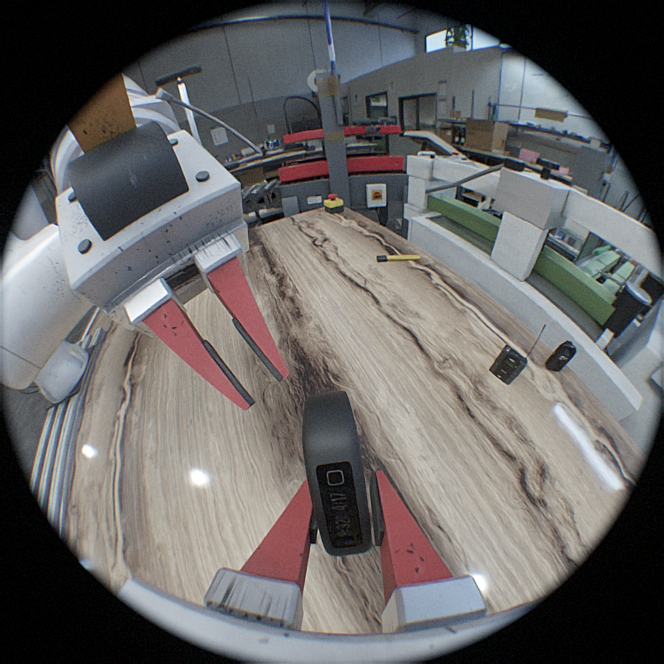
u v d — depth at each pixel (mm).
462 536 201
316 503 60
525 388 322
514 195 421
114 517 226
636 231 204
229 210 85
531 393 313
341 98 4830
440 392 349
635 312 254
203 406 380
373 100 5428
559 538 153
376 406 350
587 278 396
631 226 211
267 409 367
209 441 333
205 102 3922
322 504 60
